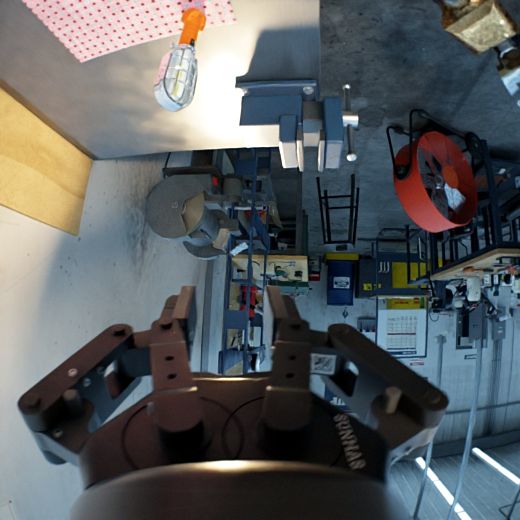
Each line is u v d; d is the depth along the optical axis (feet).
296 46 1.563
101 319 3.321
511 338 21.024
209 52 1.628
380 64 5.041
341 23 4.212
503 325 20.995
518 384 20.149
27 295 2.216
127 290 3.903
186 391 0.264
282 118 1.862
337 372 0.416
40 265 2.384
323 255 22.968
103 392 0.330
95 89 1.882
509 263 7.179
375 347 0.379
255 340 13.841
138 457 0.216
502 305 21.661
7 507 1.412
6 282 1.980
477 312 23.160
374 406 0.313
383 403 0.305
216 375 0.334
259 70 1.786
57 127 2.303
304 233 13.398
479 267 7.986
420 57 4.645
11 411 1.853
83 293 3.011
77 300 2.908
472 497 12.514
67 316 2.741
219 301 8.209
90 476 0.189
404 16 3.809
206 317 7.083
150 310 4.532
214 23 1.397
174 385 0.281
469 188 6.439
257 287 7.004
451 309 22.029
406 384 0.310
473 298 9.656
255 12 1.327
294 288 14.503
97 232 3.248
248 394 0.303
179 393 0.260
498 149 7.045
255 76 1.845
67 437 0.240
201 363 6.725
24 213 2.115
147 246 4.432
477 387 9.859
